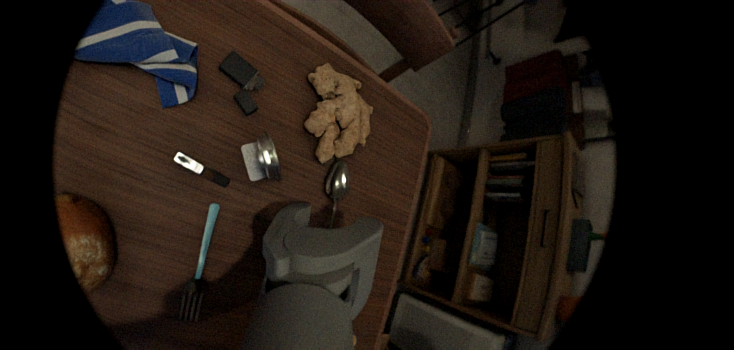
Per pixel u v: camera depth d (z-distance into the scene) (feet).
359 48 4.430
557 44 4.358
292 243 0.569
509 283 3.696
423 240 4.575
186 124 0.911
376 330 1.300
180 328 0.841
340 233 0.643
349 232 0.655
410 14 1.470
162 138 0.866
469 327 3.138
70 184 0.696
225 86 0.992
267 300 0.457
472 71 6.146
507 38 5.547
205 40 0.958
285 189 1.095
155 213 0.838
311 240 0.592
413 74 5.124
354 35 4.393
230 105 0.999
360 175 1.308
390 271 1.372
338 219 1.223
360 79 1.350
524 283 2.812
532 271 2.788
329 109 1.143
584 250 2.559
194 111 0.928
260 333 0.375
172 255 0.855
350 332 0.439
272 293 0.470
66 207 0.592
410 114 1.533
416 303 3.988
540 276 2.684
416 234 4.592
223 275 0.941
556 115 3.758
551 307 2.403
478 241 3.738
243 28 1.041
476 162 4.773
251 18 1.061
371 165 1.350
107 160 0.768
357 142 1.206
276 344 0.344
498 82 5.381
